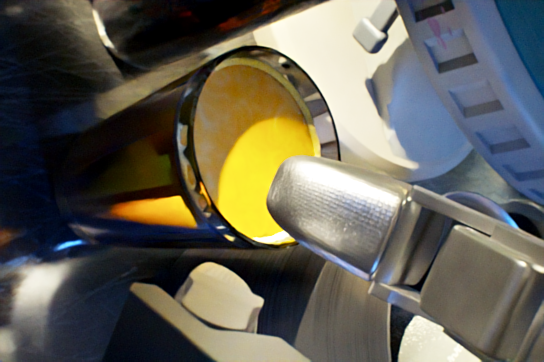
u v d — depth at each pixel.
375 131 0.471
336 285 0.288
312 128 0.312
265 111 0.297
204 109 0.276
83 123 0.364
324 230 0.174
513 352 0.147
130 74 0.386
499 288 0.146
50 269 0.342
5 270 0.328
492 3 0.320
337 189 0.173
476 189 0.588
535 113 0.333
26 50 0.349
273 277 0.318
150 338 0.111
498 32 0.320
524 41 0.332
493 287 0.147
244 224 0.281
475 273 0.152
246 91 0.291
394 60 0.458
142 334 0.112
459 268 0.156
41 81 0.352
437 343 0.258
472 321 0.149
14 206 0.335
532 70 0.333
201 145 0.273
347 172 0.175
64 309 0.344
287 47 0.431
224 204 0.276
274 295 0.312
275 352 0.115
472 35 0.317
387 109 0.471
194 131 0.271
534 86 0.335
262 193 0.290
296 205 0.177
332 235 0.173
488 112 0.338
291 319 0.300
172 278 0.374
